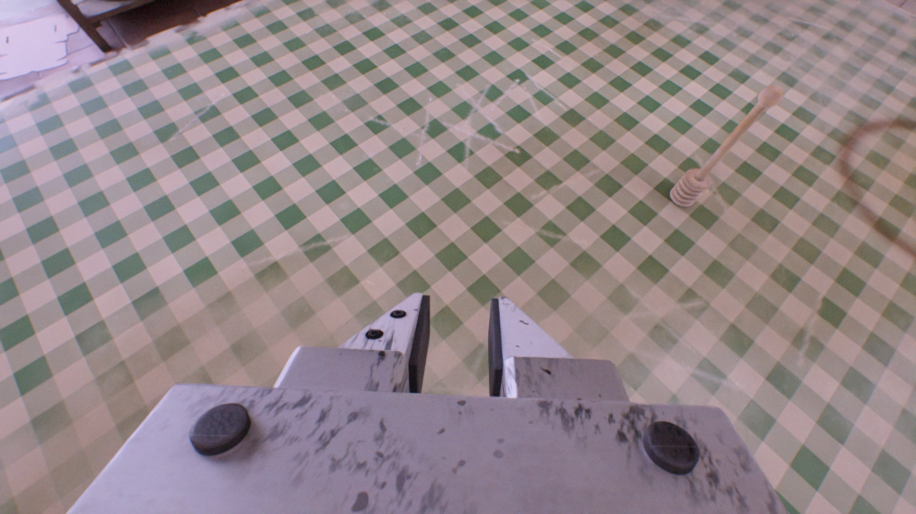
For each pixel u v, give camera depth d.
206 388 0.051
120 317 0.258
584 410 0.051
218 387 0.051
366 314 0.266
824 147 0.355
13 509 0.208
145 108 0.344
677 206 0.318
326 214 0.301
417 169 0.325
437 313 0.268
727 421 0.051
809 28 0.440
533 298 0.276
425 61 0.387
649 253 0.297
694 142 0.352
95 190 0.303
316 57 0.384
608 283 0.284
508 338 0.084
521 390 0.065
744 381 0.255
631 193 0.322
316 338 0.257
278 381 0.065
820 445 0.239
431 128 0.346
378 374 0.066
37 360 0.244
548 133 0.349
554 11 0.435
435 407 0.050
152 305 0.263
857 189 0.334
